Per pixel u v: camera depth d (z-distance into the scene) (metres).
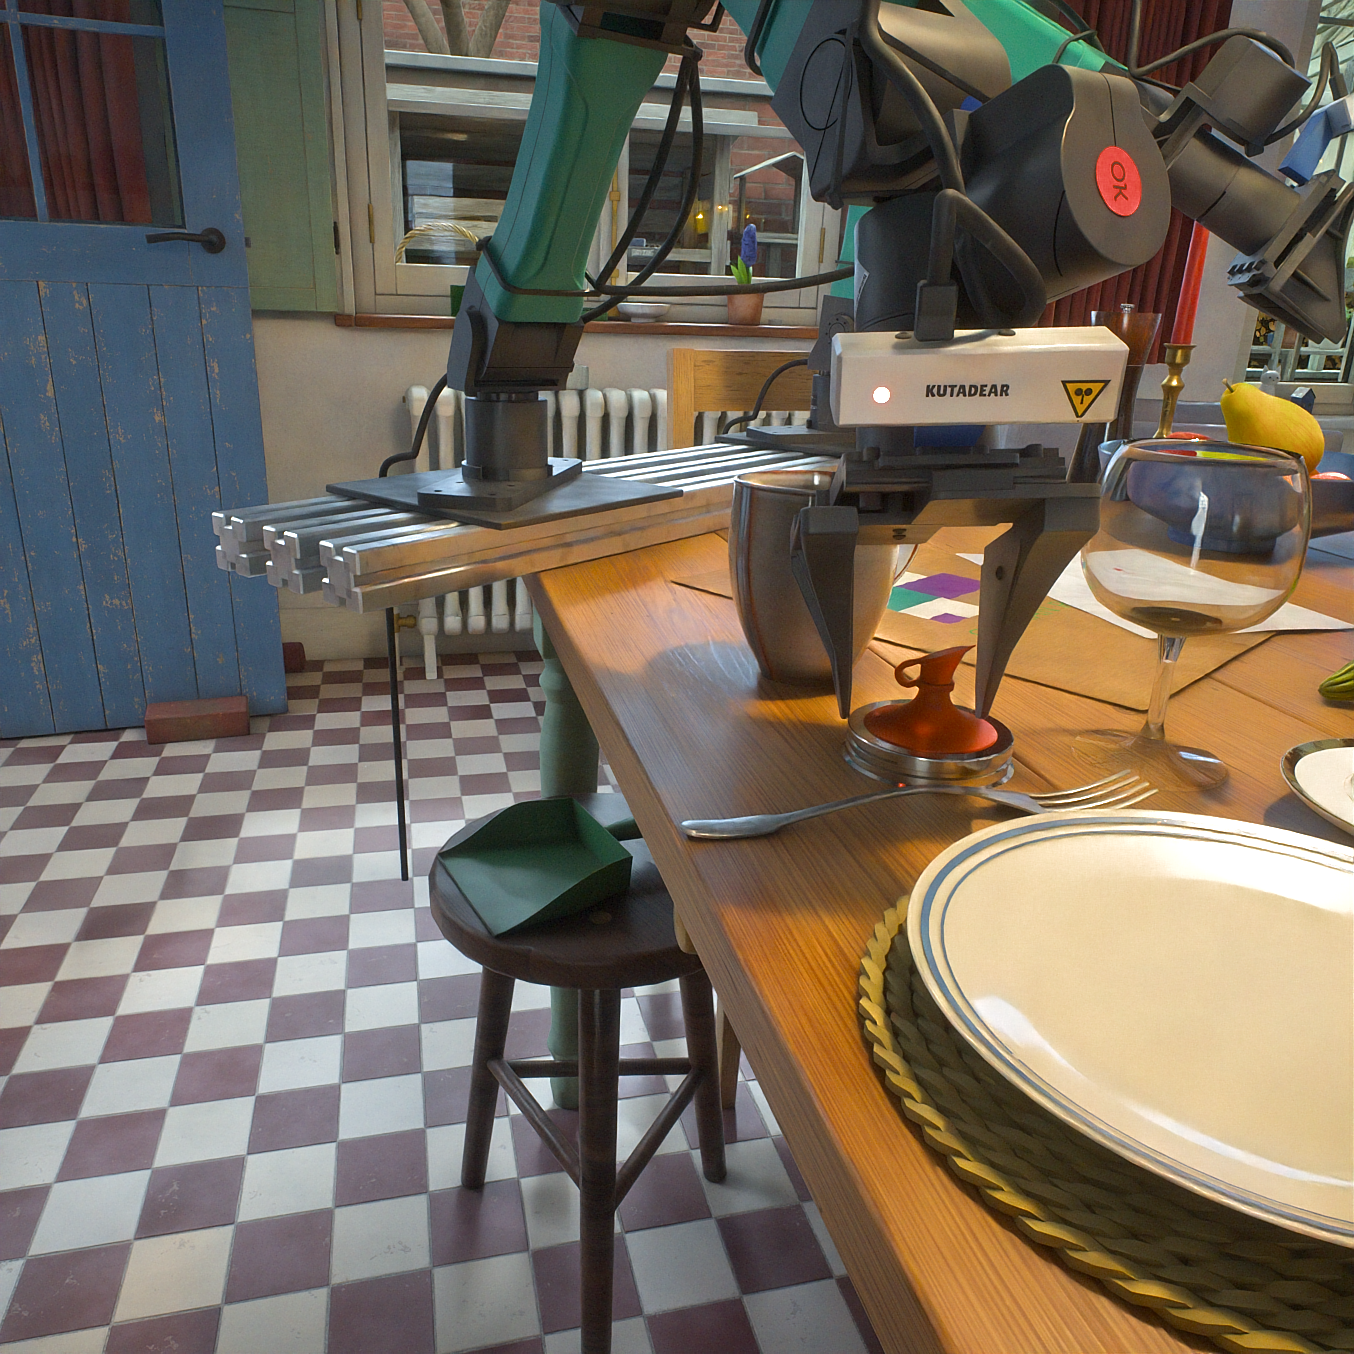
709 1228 1.162
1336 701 0.575
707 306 2.958
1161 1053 0.280
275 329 2.589
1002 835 0.367
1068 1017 0.293
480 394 0.801
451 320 2.645
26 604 2.230
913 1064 0.284
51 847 1.885
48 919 1.674
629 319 2.919
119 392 2.161
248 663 2.424
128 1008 1.477
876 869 0.388
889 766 0.457
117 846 1.897
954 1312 0.218
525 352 0.767
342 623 2.849
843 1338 1.044
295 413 2.663
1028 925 0.334
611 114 0.640
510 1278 1.094
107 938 1.633
